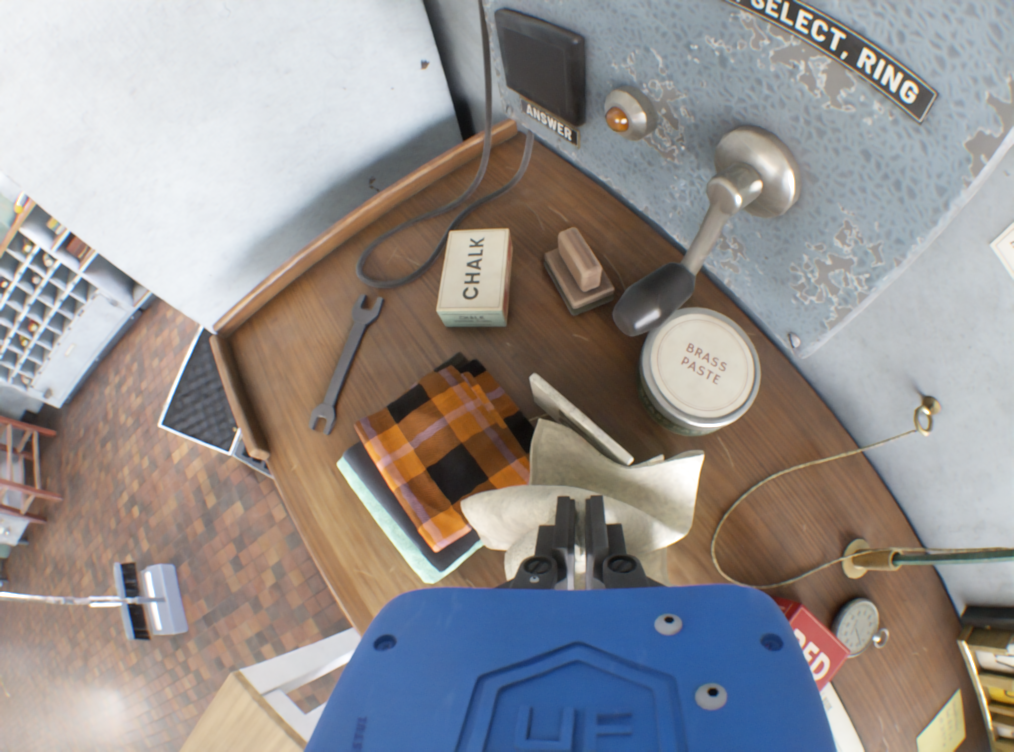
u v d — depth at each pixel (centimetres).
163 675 108.3
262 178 41.1
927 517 22.0
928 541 22.5
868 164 7.7
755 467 28.9
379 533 31.6
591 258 31.4
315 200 48.7
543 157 42.6
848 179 8.6
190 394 116.4
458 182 43.0
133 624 94.1
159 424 106.3
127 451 146.3
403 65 40.3
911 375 19.5
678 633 7.1
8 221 84.8
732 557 26.9
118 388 160.5
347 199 51.9
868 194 8.3
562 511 15.1
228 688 32.8
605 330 34.6
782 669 5.5
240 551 123.5
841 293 11.5
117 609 120.3
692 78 11.1
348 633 60.6
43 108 16.1
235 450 130.5
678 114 13.0
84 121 20.8
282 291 41.6
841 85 6.7
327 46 33.0
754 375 27.4
